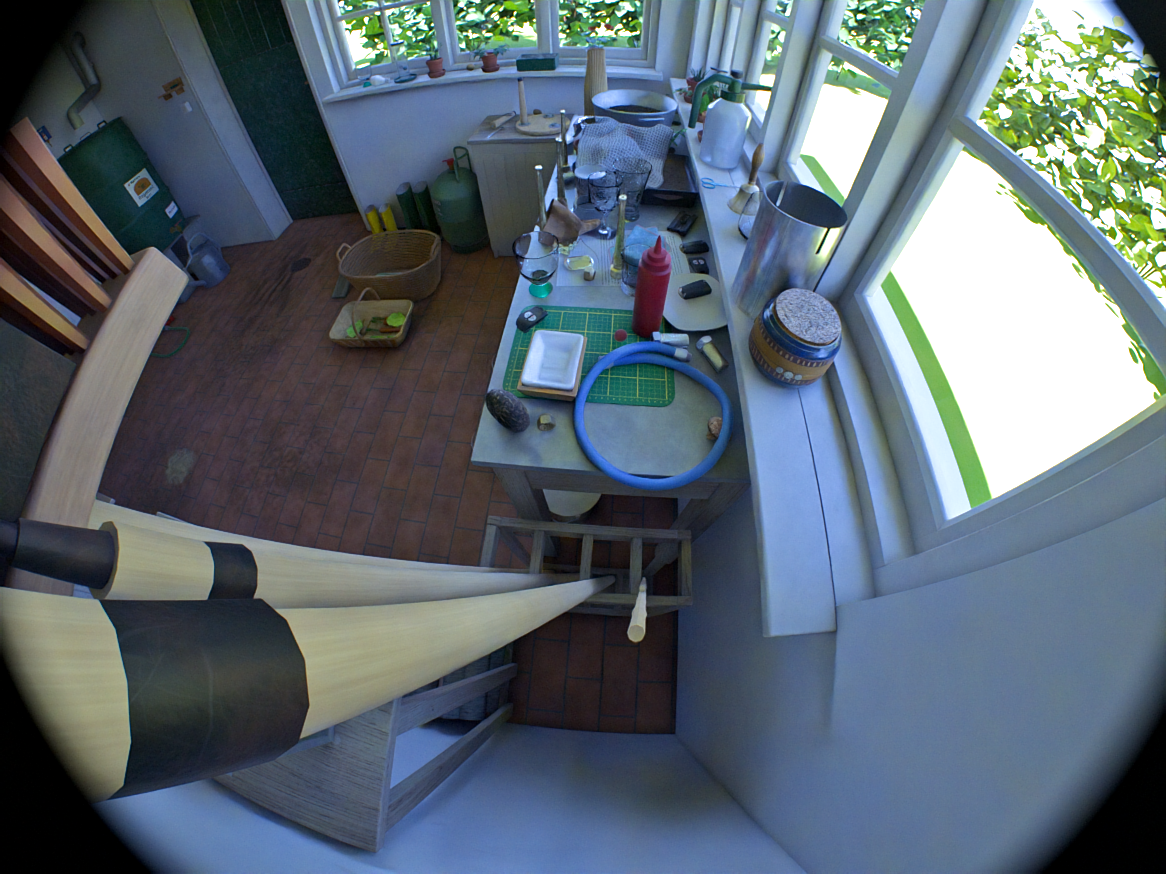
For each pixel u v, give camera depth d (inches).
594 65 45.99
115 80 45.85
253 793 10.33
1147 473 4.70
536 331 26.65
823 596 15.61
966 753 6.50
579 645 45.55
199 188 77.75
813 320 19.40
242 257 92.01
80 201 3.38
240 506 52.82
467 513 54.85
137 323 4.89
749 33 36.56
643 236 35.53
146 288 5.00
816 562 16.50
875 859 7.63
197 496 52.91
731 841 14.59
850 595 15.54
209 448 58.29
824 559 16.56
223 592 4.23
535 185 69.96
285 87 66.80
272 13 51.63
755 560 25.78
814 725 14.46
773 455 19.59
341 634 2.60
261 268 88.13
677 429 25.00
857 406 20.05
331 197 94.30
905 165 15.97
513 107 68.91
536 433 24.71
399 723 14.69
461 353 70.92
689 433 24.85
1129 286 6.01
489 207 74.33
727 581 31.00
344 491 55.70
